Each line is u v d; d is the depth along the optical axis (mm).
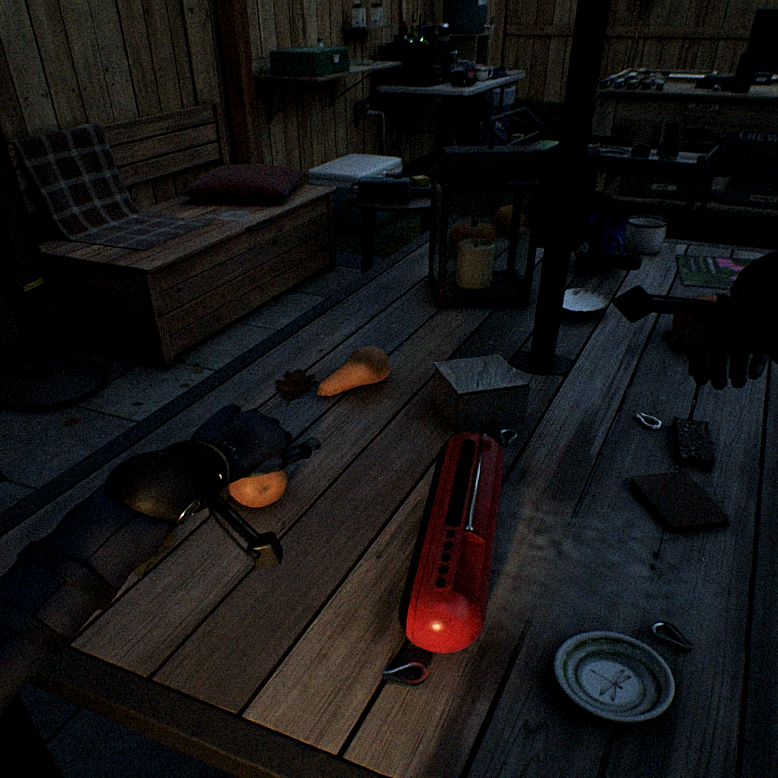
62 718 1360
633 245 1655
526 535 809
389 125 5044
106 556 516
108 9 2723
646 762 572
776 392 1091
